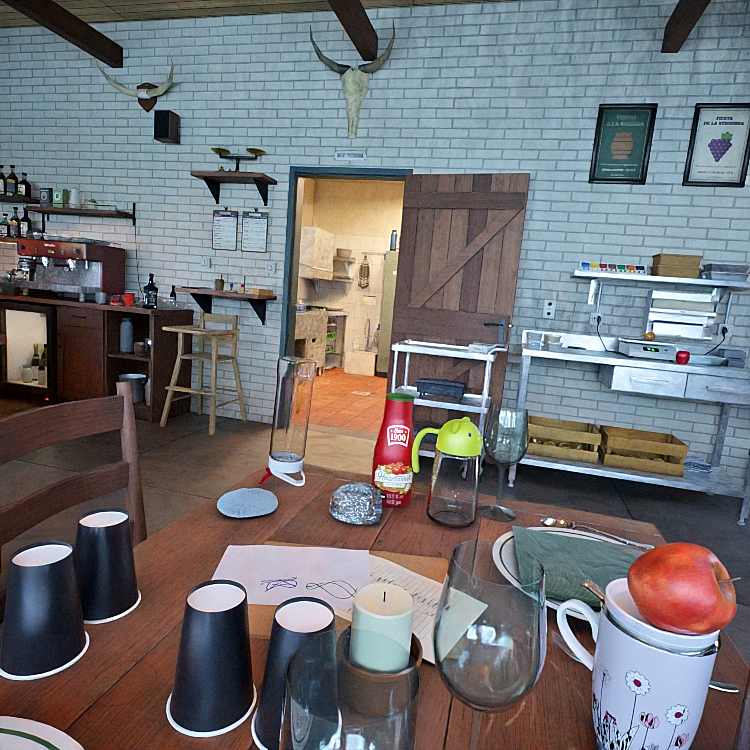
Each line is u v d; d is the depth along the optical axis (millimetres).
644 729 407
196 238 4322
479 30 3567
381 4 3669
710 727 499
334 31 3817
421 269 3802
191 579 672
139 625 575
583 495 3293
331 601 641
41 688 477
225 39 4034
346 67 3749
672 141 3358
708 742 481
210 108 4140
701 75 3270
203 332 3733
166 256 4413
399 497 957
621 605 441
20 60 4535
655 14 3293
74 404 937
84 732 435
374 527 871
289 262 4137
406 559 763
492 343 3645
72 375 4179
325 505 944
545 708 505
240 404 4334
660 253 3257
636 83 3367
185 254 4367
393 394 961
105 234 4540
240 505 857
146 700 474
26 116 4590
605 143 3448
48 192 4476
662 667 396
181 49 4141
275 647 429
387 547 805
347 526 866
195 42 4103
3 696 464
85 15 4194
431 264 3769
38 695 469
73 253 4026
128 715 456
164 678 502
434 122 3718
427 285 3782
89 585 569
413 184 3755
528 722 486
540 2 3449
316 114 3928
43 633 489
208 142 4182
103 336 4052
